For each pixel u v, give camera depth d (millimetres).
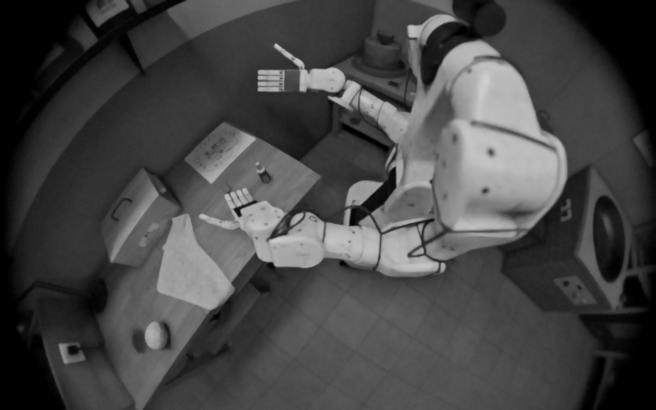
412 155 395
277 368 999
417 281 1205
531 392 780
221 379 940
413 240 382
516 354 945
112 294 435
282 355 1033
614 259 486
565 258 639
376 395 933
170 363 379
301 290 1188
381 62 924
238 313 944
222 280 481
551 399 691
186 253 502
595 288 502
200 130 650
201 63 458
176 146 593
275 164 621
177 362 405
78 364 209
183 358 468
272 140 1108
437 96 219
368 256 367
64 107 160
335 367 1010
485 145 130
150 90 372
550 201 119
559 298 819
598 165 531
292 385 959
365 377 983
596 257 505
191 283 473
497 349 985
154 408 757
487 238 198
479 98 134
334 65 1030
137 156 462
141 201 429
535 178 117
